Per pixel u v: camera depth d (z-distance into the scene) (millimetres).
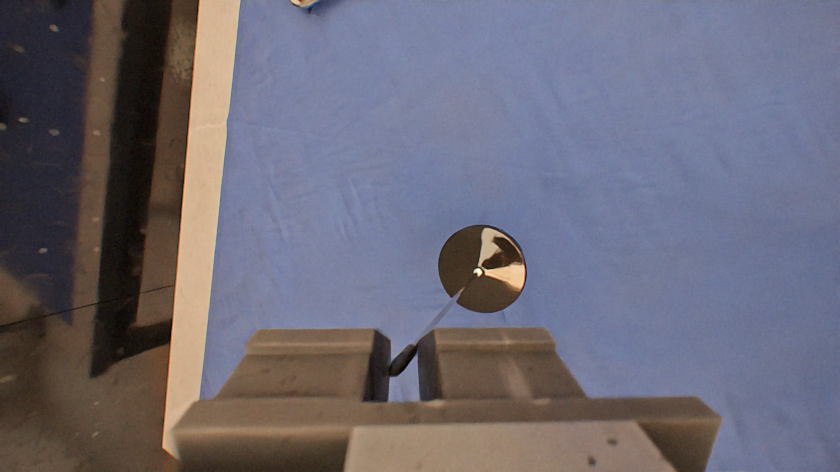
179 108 531
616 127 249
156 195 533
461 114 297
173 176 550
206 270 459
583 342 260
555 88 264
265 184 402
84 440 530
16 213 395
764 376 222
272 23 382
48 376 465
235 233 429
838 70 200
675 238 238
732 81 220
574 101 259
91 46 417
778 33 210
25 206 400
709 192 223
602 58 250
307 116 369
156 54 483
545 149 270
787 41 208
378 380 75
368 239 345
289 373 54
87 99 426
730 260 226
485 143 290
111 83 444
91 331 499
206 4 427
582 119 258
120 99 458
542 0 264
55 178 418
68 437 508
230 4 409
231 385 52
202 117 443
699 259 233
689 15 227
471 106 293
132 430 601
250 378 53
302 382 53
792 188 210
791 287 214
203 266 461
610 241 255
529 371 56
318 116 363
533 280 278
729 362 229
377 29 326
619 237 252
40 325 443
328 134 358
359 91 339
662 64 235
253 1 392
